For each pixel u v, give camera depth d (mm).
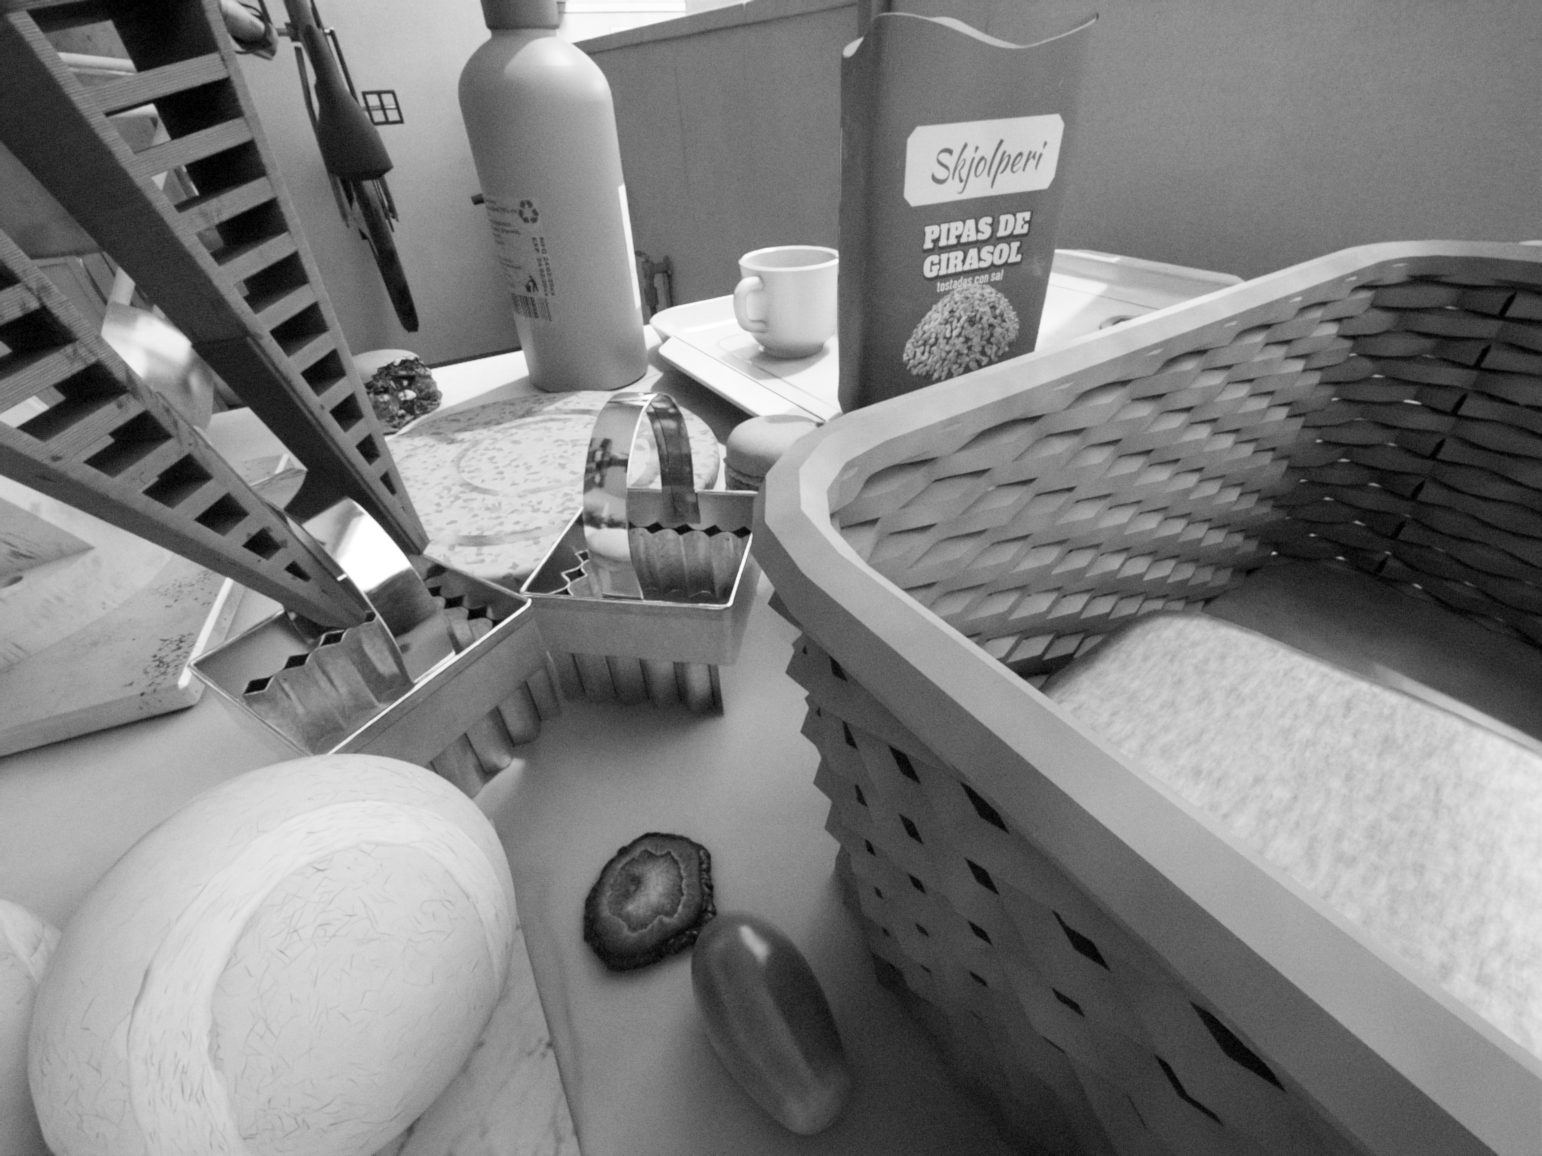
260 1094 87
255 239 132
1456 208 462
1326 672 150
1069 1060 79
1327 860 115
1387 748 133
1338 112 498
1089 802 53
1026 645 170
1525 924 105
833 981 141
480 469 321
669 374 442
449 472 319
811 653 96
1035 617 162
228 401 1604
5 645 217
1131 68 611
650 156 1574
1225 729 138
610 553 168
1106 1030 68
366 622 203
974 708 61
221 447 380
